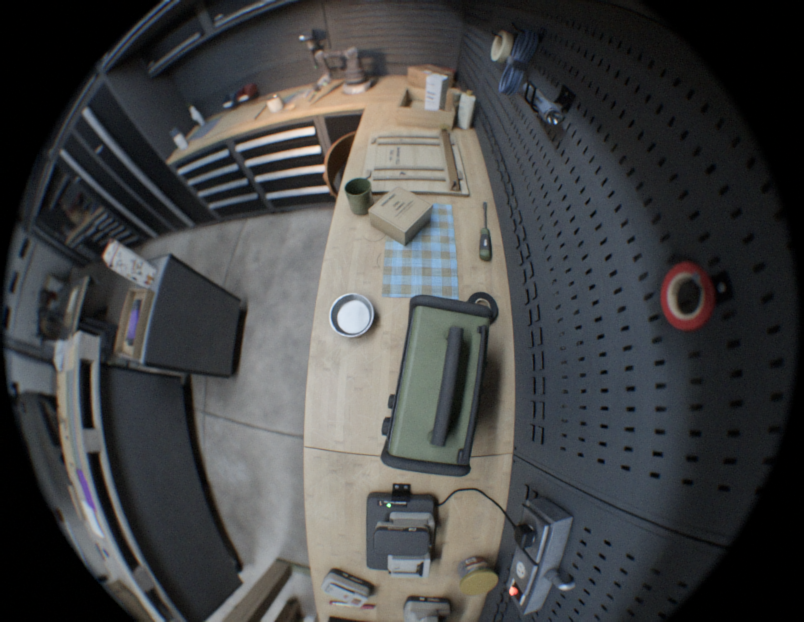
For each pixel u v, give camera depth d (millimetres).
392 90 974
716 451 56
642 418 170
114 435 552
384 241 667
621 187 197
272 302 1632
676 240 129
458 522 460
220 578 679
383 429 424
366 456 514
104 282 1792
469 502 476
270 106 907
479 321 405
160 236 1825
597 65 133
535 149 403
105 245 1598
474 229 679
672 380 136
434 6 529
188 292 974
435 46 820
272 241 1781
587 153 246
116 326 1437
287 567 1005
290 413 1421
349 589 351
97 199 851
